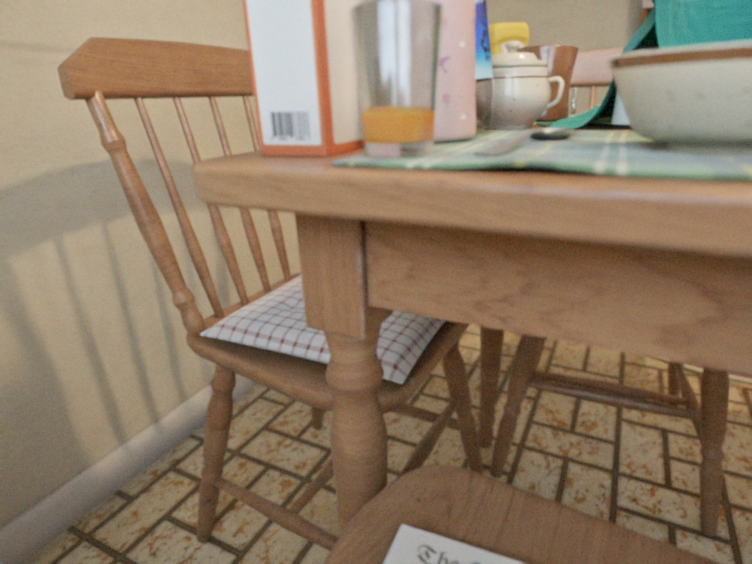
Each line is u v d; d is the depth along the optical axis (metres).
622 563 0.367
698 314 0.287
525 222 0.241
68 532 0.934
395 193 0.268
